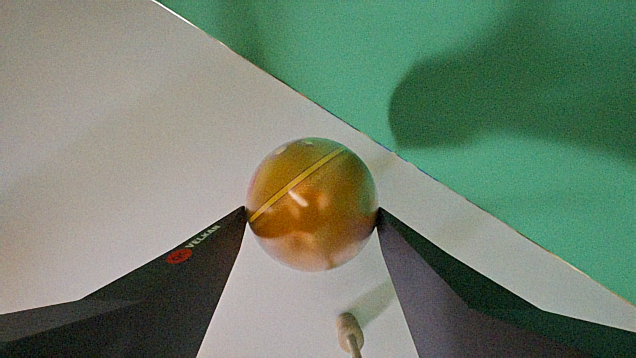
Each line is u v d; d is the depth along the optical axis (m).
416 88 0.140
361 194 0.076
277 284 0.193
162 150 0.230
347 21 0.131
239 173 0.221
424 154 0.193
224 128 0.235
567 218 0.150
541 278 0.189
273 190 0.072
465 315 0.050
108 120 0.242
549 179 0.133
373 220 0.086
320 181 0.068
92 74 0.259
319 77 0.197
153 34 0.273
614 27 0.071
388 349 0.178
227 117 0.239
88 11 0.286
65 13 0.286
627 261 0.148
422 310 0.067
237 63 0.258
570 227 0.155
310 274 0.195
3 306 0.194
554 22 0.078
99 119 0.242
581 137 0.103
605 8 0.069
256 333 0.183
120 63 0.262
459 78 0.117
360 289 0.190
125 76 0.257
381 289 0.190
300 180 0.068
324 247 0.073
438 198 0.210
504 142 0.132
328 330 0.183
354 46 0.143
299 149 0.077
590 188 0.121
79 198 0.219
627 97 0.082
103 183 0.222
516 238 0.198
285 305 0.188
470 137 0.145
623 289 0.174
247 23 0.198
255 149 0.228
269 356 0.179
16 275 0.201
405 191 0.212
